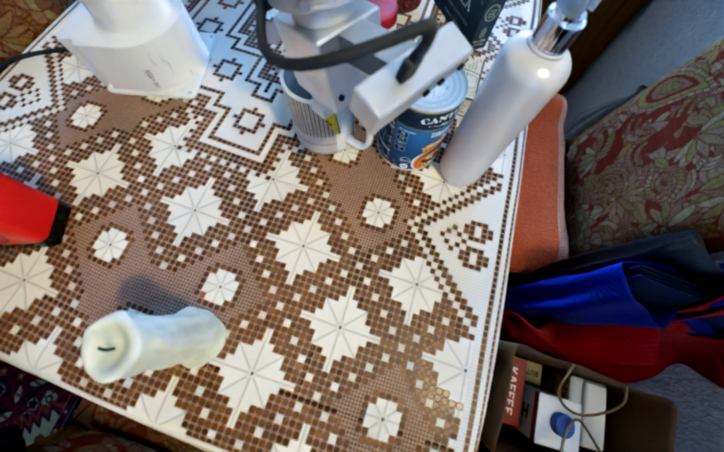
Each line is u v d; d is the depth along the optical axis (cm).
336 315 29.9
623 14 89.7
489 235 34.5
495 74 21.9
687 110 43.1
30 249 29.4
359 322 29.8
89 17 31.6
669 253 37.4
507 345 39.4
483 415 27.8
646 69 80.2
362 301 30.7
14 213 24.6
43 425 81.1
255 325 29.0
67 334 27.0
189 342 23.0
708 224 36.1
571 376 44.5
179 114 36.7
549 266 54.2
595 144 60.9
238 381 27.0
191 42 35.6
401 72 15.5
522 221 57.8
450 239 33.8
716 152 37.1
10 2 38.3
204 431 25.4
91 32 30.8
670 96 46.8
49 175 32.5
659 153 45.9
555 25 17.5
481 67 38.9
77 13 31.7
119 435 46.2
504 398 35.4
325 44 19.0
